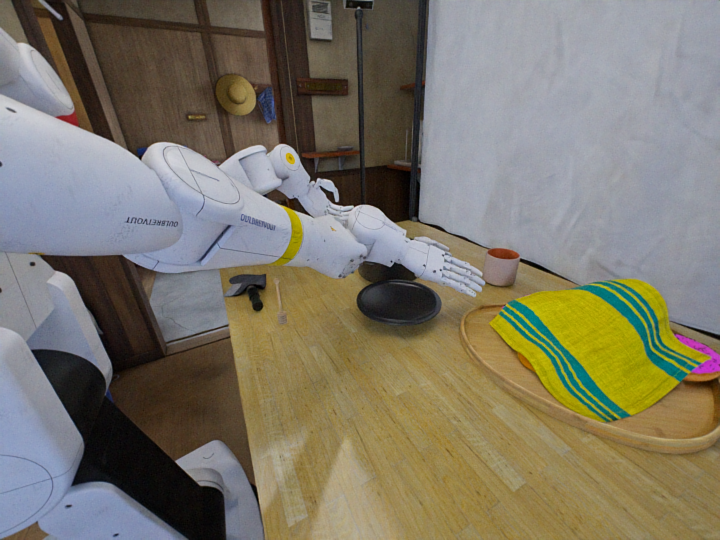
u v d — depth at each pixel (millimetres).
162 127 2992
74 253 202
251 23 3015
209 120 3150
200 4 2787
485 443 392
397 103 1832
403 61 1753
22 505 333
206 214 248
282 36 1431
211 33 2898
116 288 1503
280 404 458
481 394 463
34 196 162
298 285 806
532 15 732
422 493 341
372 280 791
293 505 335
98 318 1510
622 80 614
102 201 188
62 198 171
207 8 2823
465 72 946
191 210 240
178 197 232
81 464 391
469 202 1053
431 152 1152
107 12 2544
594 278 725
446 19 961
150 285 2569
